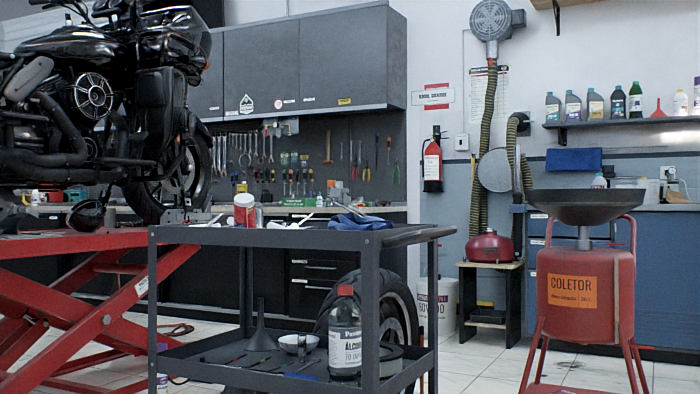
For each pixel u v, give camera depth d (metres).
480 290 4.429
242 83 4.954
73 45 2.752
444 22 4.568
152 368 1.579
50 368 2.535
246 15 5.433
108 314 2.803
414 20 4.681
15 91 2.497
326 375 1.534
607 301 2.079
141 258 4.868
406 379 1.455
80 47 2.772
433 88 4.605
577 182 4.121
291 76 4.732
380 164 4.783
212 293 4.564
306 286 4.070
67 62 2.763
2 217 2.483
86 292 5.210
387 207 4.352
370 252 1.288
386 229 1.355
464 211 4.488
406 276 4.672
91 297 5.128
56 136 2.742
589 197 2.054
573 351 3.629
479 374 3.183
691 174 3.807
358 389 1.303
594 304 2.081
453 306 4.178
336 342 1.383
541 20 4.238
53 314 2.608
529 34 4.275
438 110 4.586
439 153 4.466
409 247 4.690
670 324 3.329
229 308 4.450
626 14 3.985
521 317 4.290
